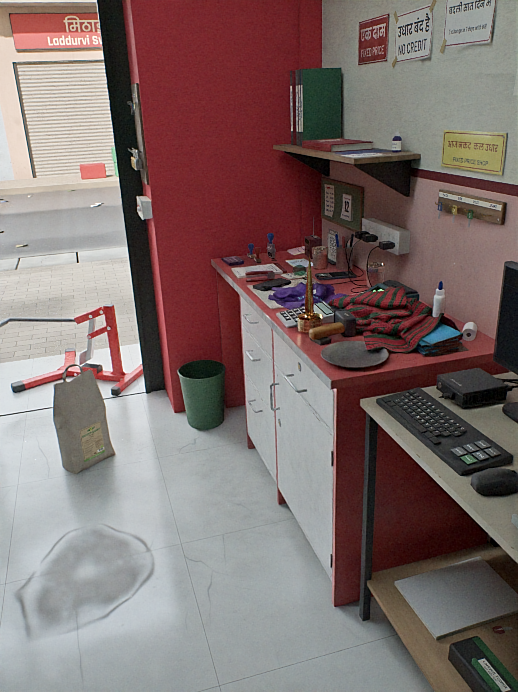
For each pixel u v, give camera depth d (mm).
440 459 1309
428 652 1545
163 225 2772
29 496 2517
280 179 2848
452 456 1294
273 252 2807
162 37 2493
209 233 2846
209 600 1948
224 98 2647
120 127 2848
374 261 2481
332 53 2573
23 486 2586
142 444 2864
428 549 1925
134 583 2030
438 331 1745
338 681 1658
